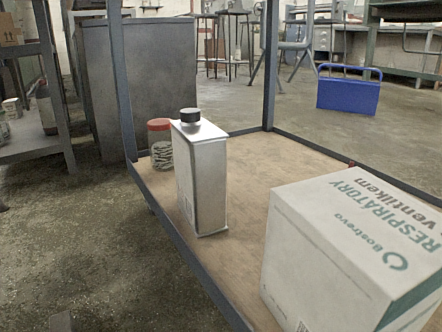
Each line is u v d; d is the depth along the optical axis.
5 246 0.627
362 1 4.212
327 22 2.912
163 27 0.948
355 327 0.174
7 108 1.296
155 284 0.545
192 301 0.507
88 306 0.485
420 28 3.026
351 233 0.198
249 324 0.279
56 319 0.423
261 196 0.560
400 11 2.117
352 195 0.248
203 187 0.404
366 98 1.771
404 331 0.206
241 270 0.379
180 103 1.115
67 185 0.932
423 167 1.034
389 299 0.143
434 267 0.159
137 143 1.084
